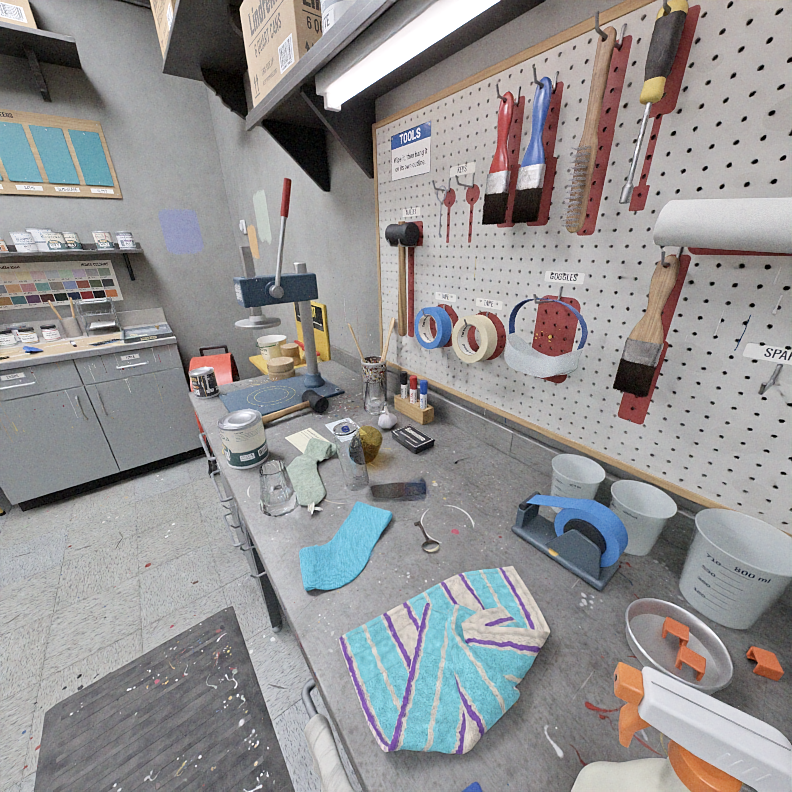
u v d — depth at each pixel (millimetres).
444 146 829
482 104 724
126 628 1386
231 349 2889
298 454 946
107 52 1972
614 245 596
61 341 2061
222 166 2423
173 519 1932
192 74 1714
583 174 562
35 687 1207
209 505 2030
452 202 852
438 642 489
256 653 1292
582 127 589
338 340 1632
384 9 588
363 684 449
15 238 1840
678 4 432
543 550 628
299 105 1041
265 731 1079
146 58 2069
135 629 1382
